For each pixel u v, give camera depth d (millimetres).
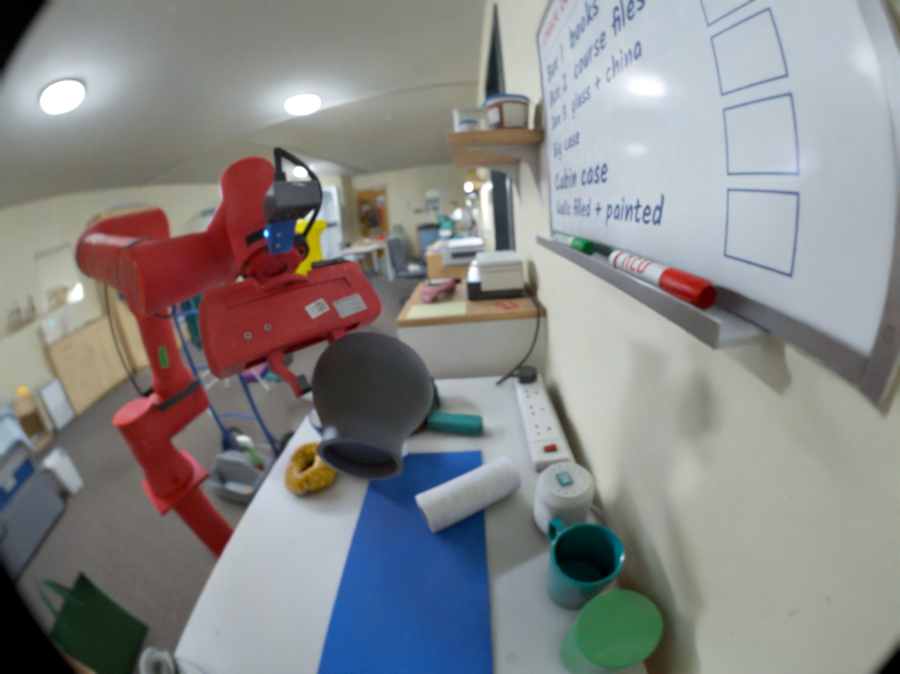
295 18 1003
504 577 311
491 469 427
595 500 458
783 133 91
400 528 387
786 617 63
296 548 335
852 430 70
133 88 779
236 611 209
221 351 207
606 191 339
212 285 300
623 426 366
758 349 149
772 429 131
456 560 336
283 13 918
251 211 259
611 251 343
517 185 1007
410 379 264
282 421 1755
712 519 174
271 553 317
